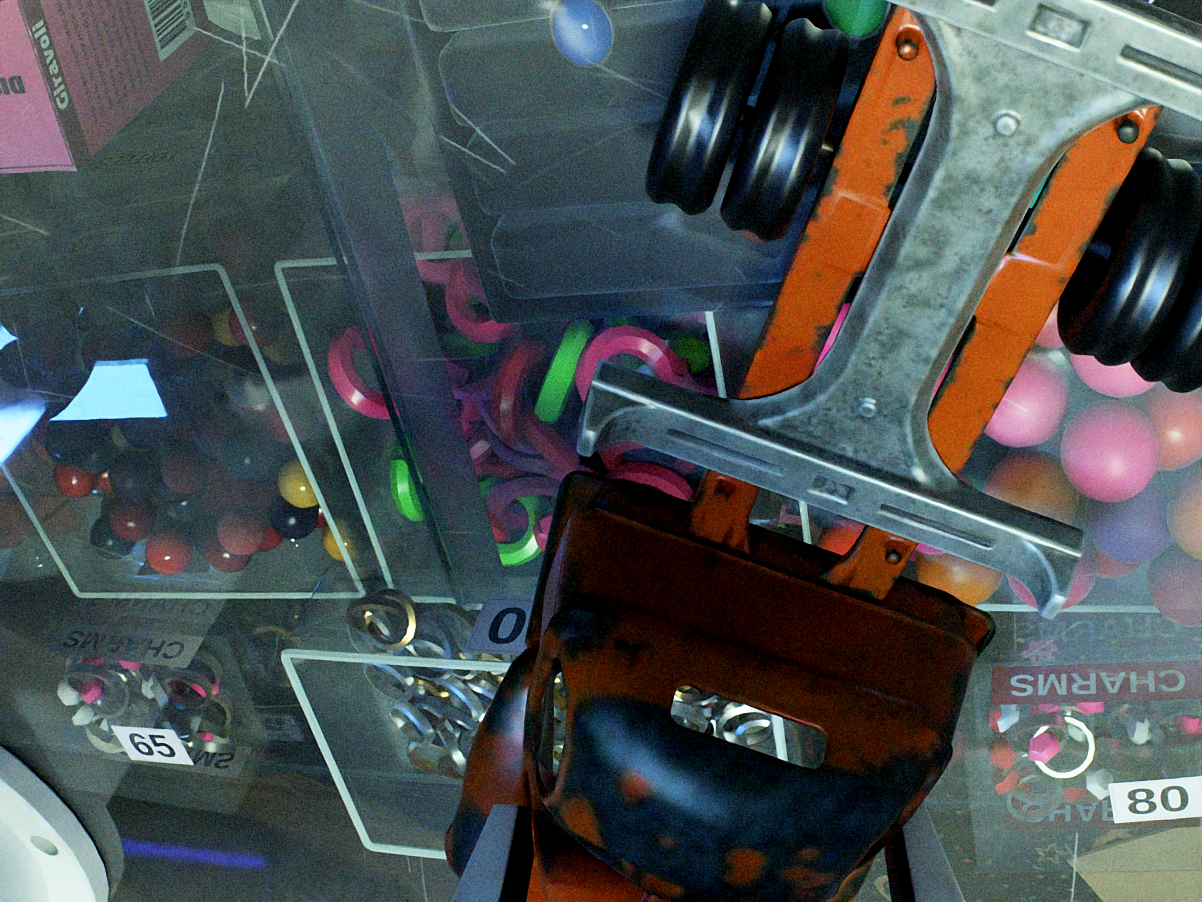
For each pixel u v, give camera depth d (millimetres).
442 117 361
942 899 232
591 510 244
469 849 286
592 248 376
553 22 335
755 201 189
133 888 2068
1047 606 215
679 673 222
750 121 195
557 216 381
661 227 368
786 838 215
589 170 361
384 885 1881
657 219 369
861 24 314
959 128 179
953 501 219
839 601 242
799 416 217
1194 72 163
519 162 365
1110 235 197
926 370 206
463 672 516
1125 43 162
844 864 223
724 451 223
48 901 405
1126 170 181
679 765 214
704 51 182
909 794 221
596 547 238
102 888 402
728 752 215
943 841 1814
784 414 218
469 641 468
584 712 219
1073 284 204
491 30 356
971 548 223
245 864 1937
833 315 208
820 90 182
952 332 201
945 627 244
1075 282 204
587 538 239
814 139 182
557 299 395
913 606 246
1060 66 170
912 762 222
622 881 263
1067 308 201
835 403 214
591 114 365
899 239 193
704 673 223
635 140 354
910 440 215
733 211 191
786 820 214
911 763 222
